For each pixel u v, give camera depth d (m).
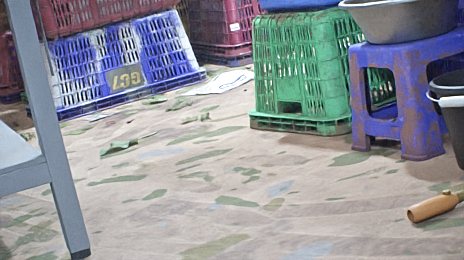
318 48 2.654
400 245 1.723
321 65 2.657
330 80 2.651
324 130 2.662
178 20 4.087
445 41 2.252
